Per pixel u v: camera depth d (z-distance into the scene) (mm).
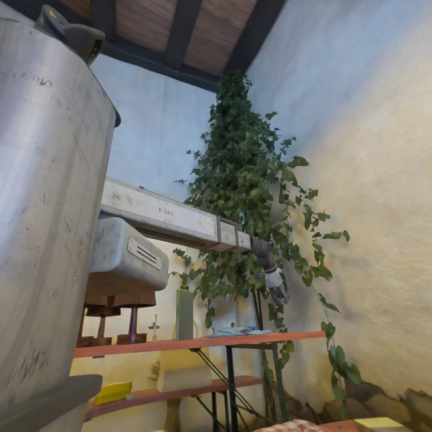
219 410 2180
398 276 1463
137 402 1391
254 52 3542
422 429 1370
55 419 221
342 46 2143
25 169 251
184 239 698
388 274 1514
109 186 551
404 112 1577
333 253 1900
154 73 3652
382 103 1715
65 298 269
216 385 1621
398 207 1517
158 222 611
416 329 1366
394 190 1552
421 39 1613
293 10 2917
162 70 3651
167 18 3298
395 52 1716
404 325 1411
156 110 3355
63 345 260
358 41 2002
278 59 3037
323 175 2098
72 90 325
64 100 310
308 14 2629
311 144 2284
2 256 217
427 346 1331
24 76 293
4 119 263
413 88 1564
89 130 348
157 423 1964
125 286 482
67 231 283
